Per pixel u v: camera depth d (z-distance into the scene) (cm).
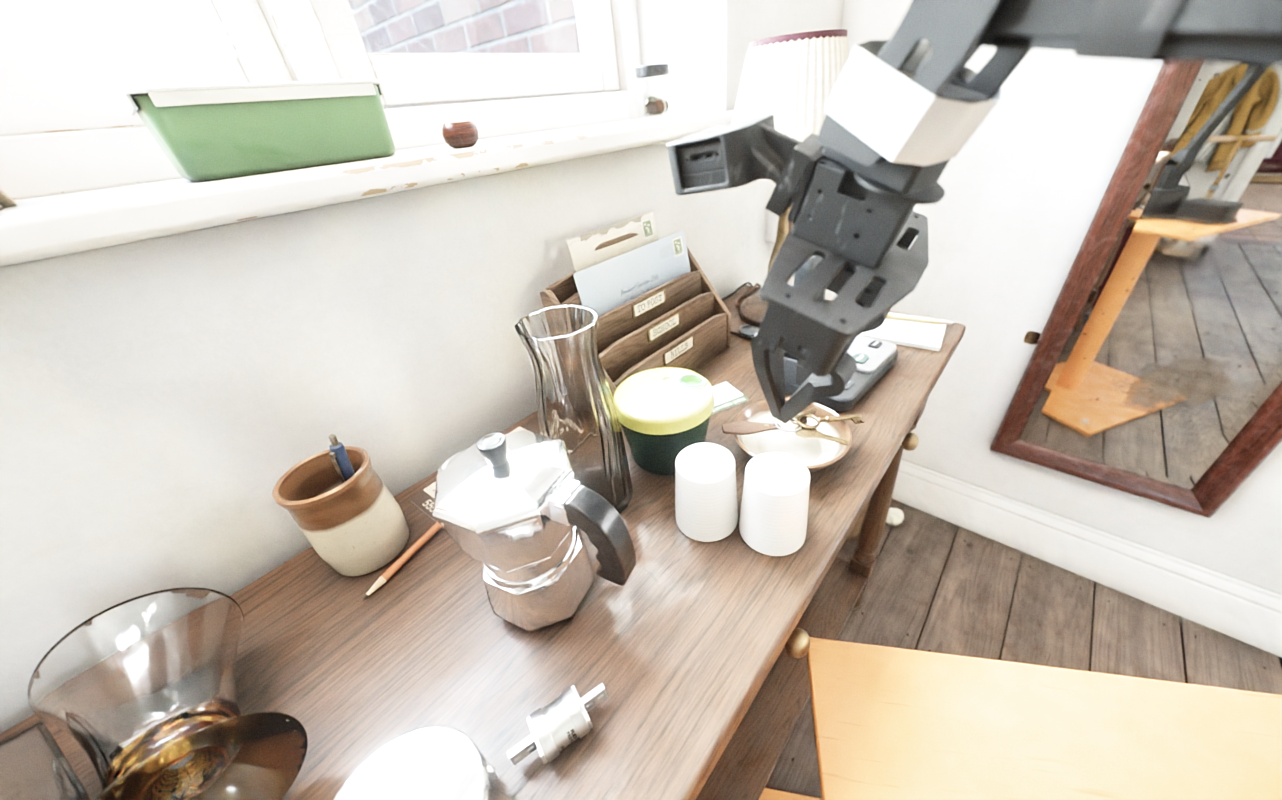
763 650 32.6
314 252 39.4
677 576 38.3
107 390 32.7
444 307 49.8
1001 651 104.5
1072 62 78.7
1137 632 105.1
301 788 28.0
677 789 26.4
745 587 36.8
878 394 57.9
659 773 27.1
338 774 28.5
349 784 21.7
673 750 28.0
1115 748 34.8
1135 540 107.6
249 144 36.1
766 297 18.4
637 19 78.6
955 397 118.9
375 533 39.7
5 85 36.5
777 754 78.4
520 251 54.8
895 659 41.6
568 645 34.1
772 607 35.2
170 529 37.8
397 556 42.7
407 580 40.3
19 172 37.3
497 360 57.2
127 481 35.0
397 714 31.1
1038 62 81.3
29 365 29.7
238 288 36.4
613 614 35.9
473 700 31.4
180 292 34.0
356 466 41.5
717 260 88.7
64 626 34.8
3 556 31.4
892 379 60.5
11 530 31.3
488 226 50.8
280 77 48.3
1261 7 9.0
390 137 43.1
